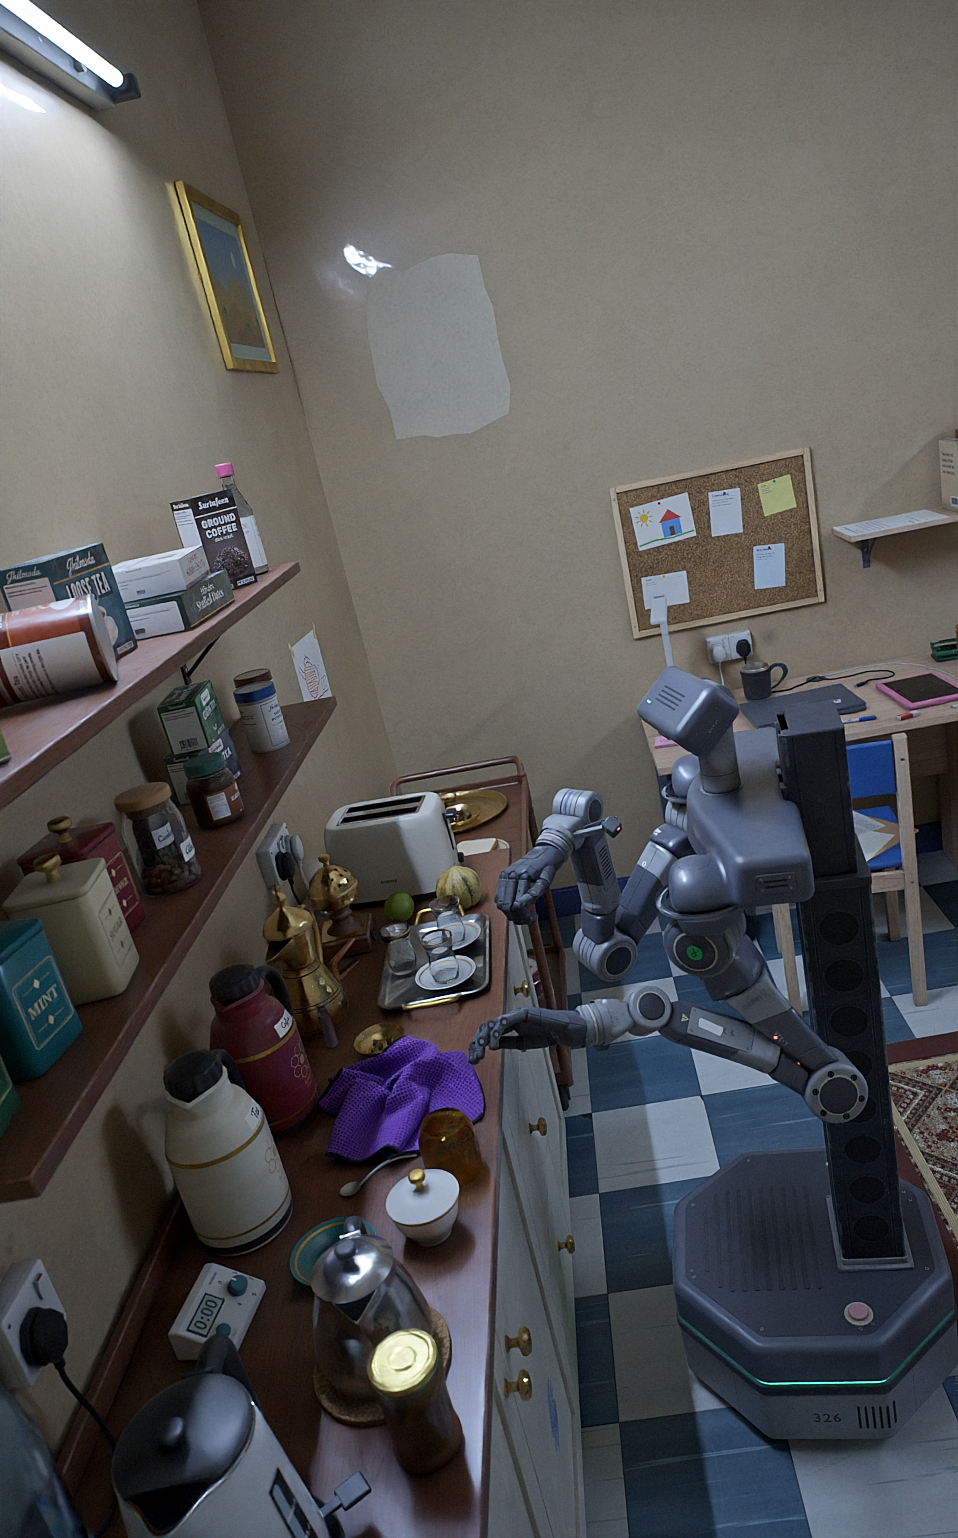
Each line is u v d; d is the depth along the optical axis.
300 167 3.044
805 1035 1.513
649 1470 1.864
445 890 2.139
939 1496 1.725
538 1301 1.715
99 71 1.821
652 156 3.027
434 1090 1.590
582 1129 2.751
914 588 3.454
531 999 2.478
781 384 3.238
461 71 2.958
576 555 3.424
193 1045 1.632
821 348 3.202
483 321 3.182
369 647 3.536
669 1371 2.040
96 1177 1.288
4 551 1.350
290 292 3.159
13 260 1.526
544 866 1.642
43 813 1.324
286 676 2.533
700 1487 1.818
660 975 3.368
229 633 2.172
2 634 1.140
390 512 3.381
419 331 3.193
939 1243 1.899
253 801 1.602
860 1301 1.814
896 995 3.023
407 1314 1.106
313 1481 1.046
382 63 2.953
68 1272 1.194
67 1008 1.010
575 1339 2.045
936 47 2.930
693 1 2.897
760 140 3.011
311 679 2.757
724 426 3.282
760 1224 2.017
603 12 2.907
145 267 2.082
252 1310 1.257
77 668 1.164
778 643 3.521
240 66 2.958
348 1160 1.476
